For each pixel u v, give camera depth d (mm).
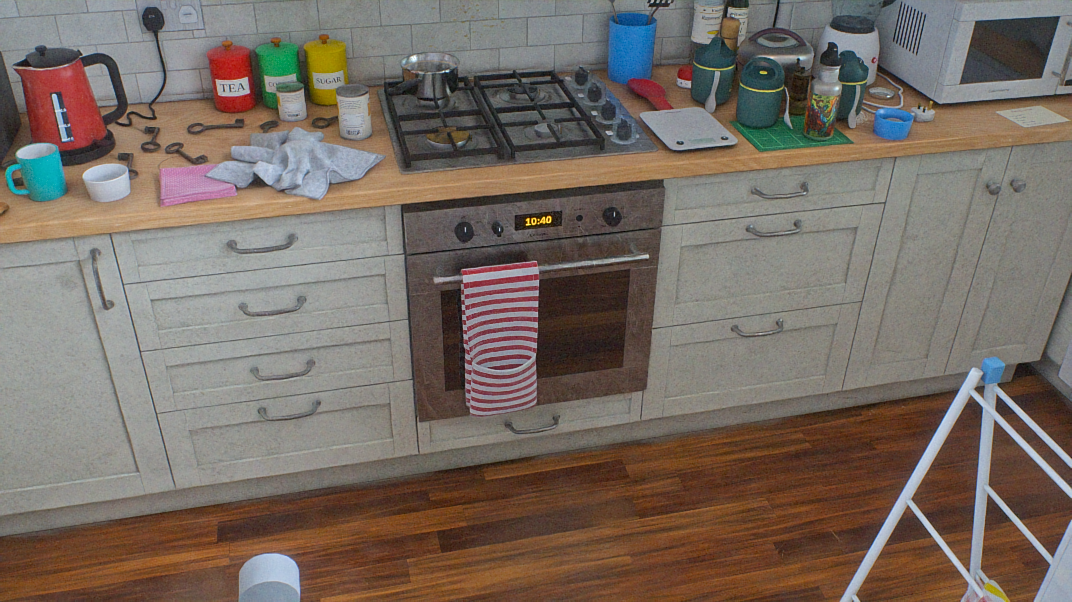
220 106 2367
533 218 2167
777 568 2351
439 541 2411
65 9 2260
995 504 2541
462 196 2082
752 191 2298
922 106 2473
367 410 2391
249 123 2319
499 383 2251
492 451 2632
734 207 2315
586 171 2123
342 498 2531
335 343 2255
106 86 2377
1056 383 2959
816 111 2228
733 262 2413
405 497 2537
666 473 2627
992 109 2465
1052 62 2464
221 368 2227
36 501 2294
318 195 2000
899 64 2597
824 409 2855
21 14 2242
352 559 2357
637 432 2723
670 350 2520
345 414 2382
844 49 2508
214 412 2278
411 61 2415
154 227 1954
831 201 2374
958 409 1389
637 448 2710
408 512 2492
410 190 2046
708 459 2675
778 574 2335
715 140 2221
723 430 2779
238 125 2286
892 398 2900
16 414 2164
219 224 2028
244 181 2047
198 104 2417
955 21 2351
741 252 2403
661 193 2213
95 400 2193
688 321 2471
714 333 2514
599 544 2410
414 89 2345
